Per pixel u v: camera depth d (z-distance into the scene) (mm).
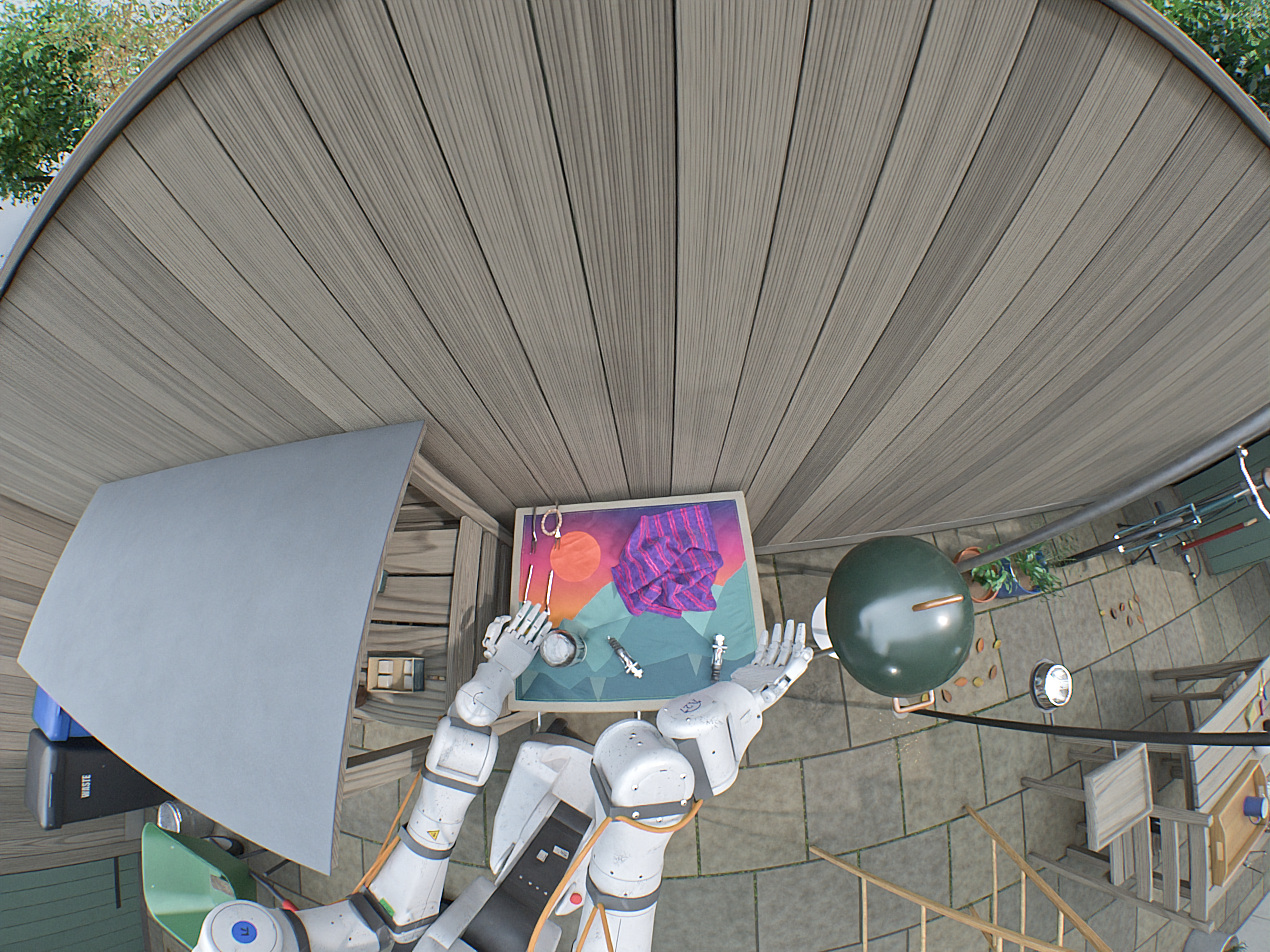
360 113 208
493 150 263
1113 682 1078
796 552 1662
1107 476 1125
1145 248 249
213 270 292
